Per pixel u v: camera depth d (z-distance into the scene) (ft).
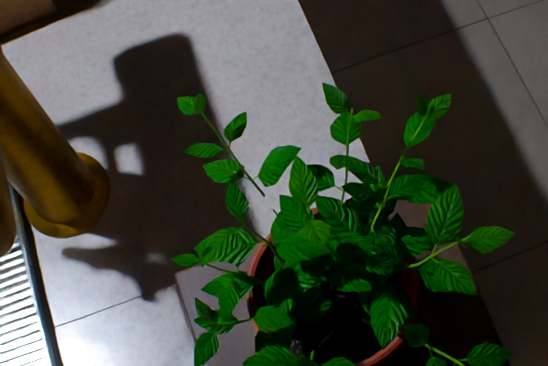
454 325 2.321
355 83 6.852
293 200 1.763
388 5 7.118
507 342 5.837
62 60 3.706
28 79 3.692
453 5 7.033
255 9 3.667
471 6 7.007
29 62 3.731
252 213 3.279
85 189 3.278
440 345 2.304
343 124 1.861
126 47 3.682
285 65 3.529
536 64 6.700
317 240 1.644
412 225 2.457
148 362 3.094
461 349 2.290
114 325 3.171
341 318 2.094
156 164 3.424
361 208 1.972
